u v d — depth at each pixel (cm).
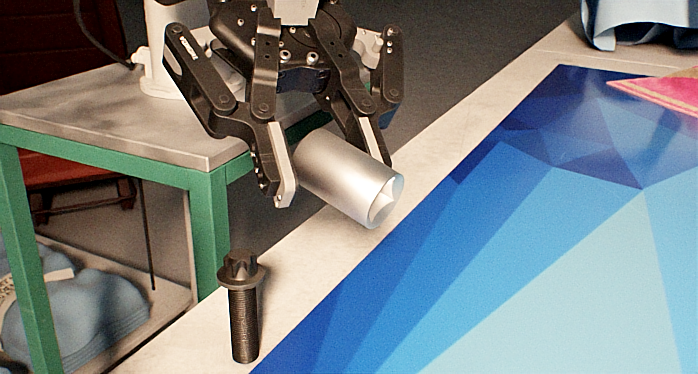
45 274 134.1
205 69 31.8
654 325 41.8
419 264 47.9
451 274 46.8
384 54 36.1
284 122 71.7
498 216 55.3
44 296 84.3
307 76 34.7
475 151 68.9
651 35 118.6
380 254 49.1
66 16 223.7
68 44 225.8
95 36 229.2
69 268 134.8
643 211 56.8
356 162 29.9
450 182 61.5
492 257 49.1
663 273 47.6
